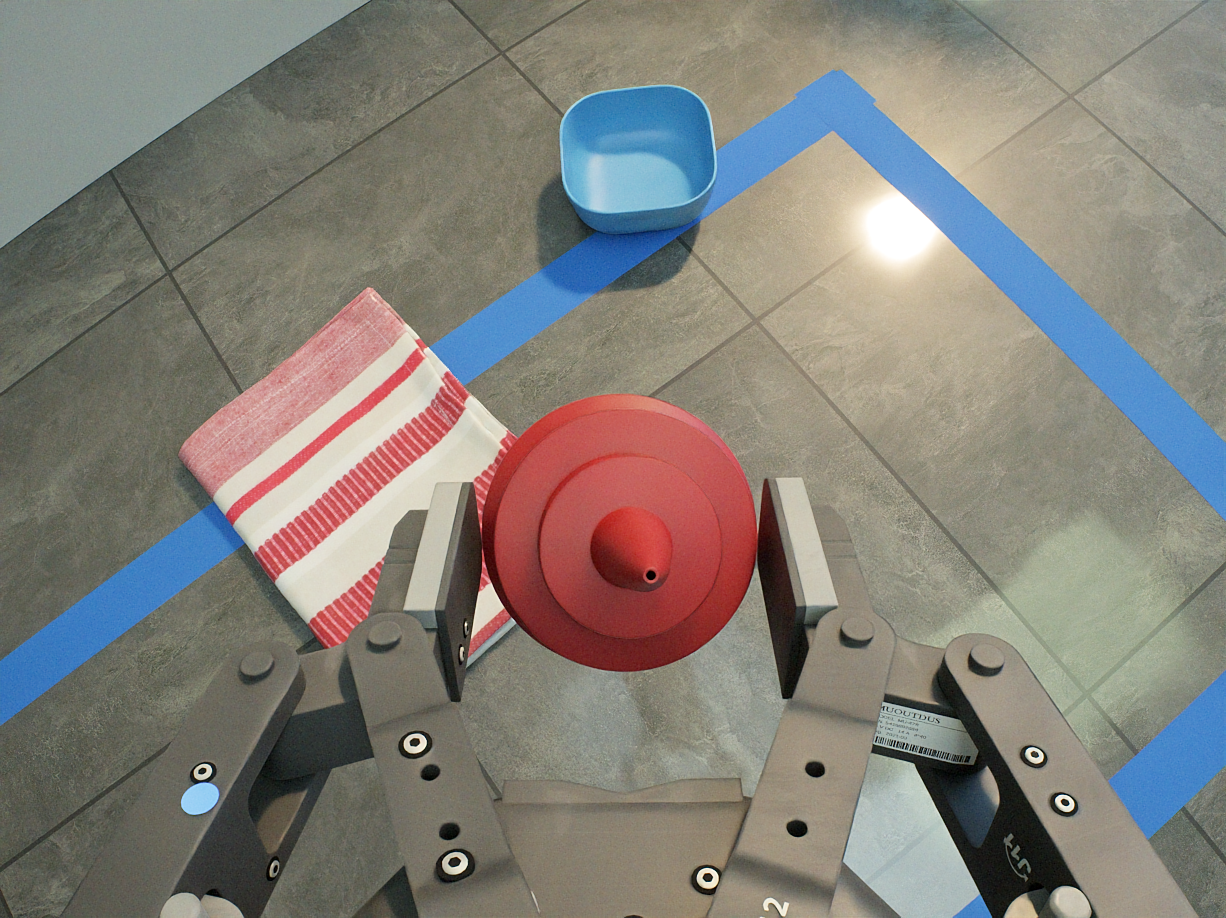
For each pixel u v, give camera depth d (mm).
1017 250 584
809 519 161
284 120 678
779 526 159
